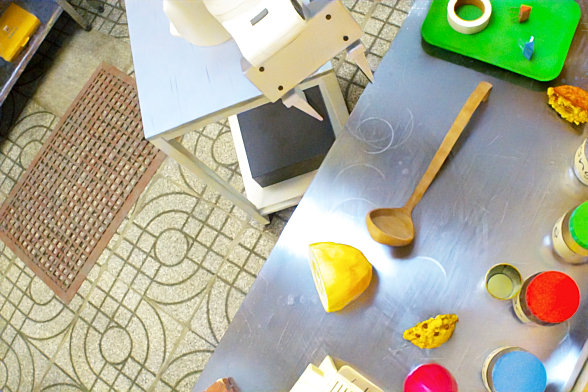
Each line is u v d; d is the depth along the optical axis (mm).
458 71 817
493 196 754
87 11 2136
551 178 739
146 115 957
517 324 700
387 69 847
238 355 783
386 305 751
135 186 1830
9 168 2015
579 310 683
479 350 703
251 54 459
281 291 794
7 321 1830
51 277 1827
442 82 819
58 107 2030
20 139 2040
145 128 950
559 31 790
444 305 731
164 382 1626
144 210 1804
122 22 2065
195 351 1628
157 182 1821
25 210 1929
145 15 1025
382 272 765
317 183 825
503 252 730
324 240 798
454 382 656
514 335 697
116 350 1694
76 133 1971
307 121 1465
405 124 815
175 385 1615
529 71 785
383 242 698
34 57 2145
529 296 610
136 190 1826
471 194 762
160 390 1622
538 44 793
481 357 700
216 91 933
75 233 1843
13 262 1890
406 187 789
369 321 751
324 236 800
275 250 813
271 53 460
